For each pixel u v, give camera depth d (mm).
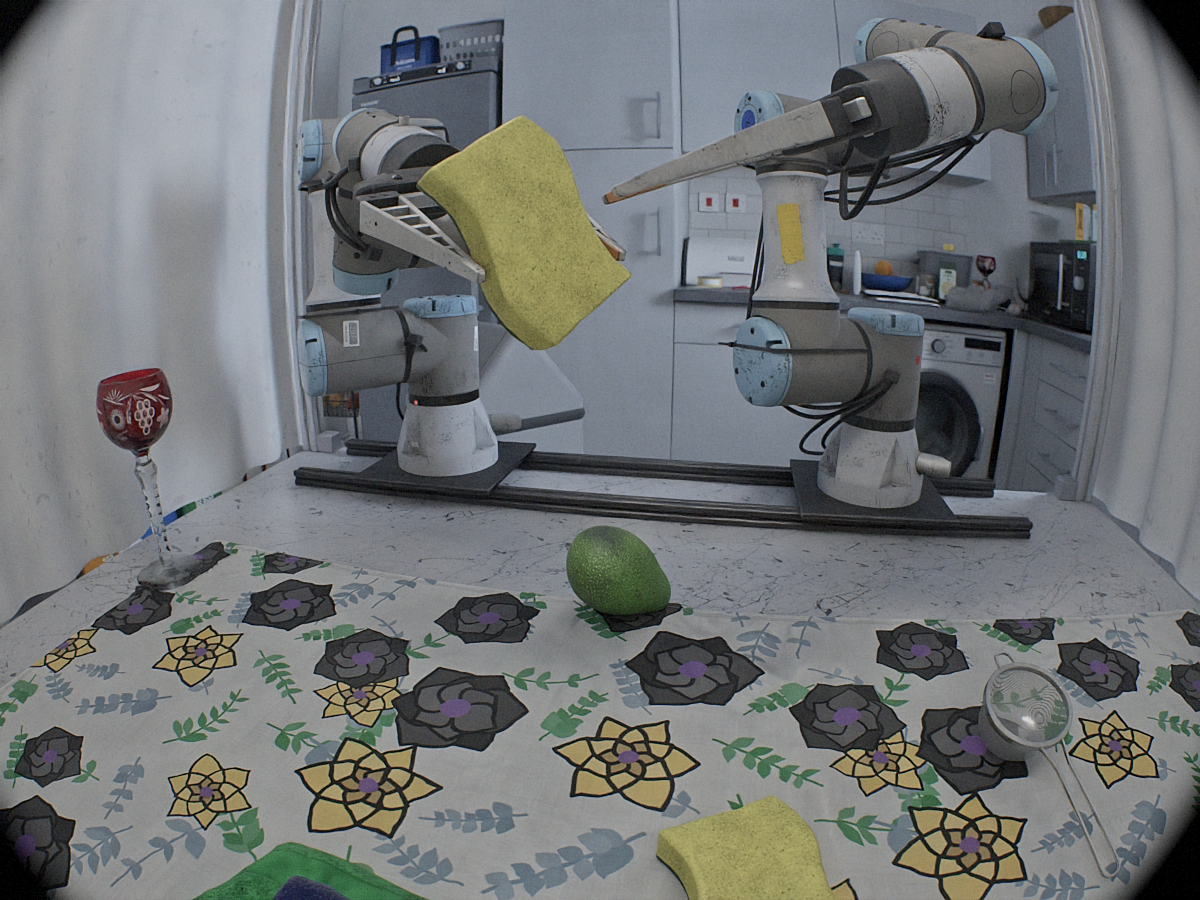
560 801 317
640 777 335
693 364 2149
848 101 265
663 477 817
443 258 308
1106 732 296
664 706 399
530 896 251
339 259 514
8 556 422
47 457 471
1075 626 427
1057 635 421
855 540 632
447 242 313
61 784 249
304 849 237
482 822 299
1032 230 2180
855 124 272
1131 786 241
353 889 214
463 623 496
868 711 370
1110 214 576
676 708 396
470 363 755
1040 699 323
